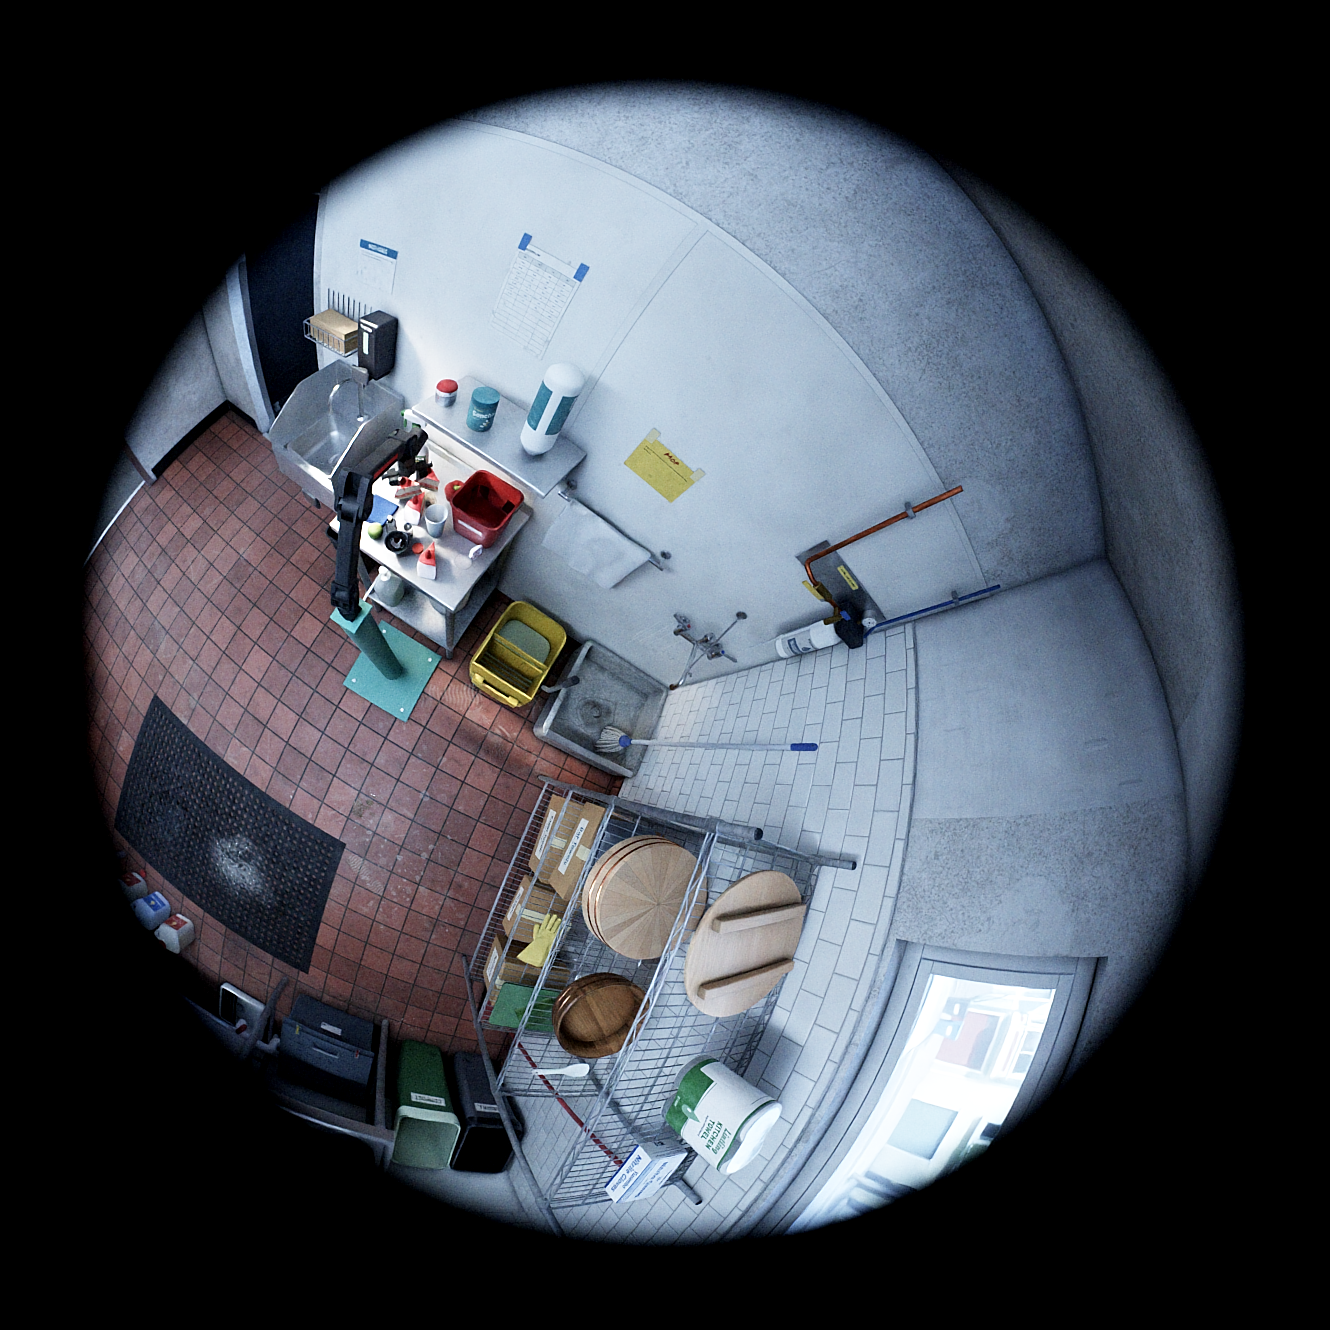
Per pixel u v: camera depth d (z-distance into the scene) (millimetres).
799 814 1002
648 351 616
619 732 1968
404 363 710
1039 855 400
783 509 886
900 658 991
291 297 565
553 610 1845
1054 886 336
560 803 1526
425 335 621
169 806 542
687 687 2048
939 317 329
